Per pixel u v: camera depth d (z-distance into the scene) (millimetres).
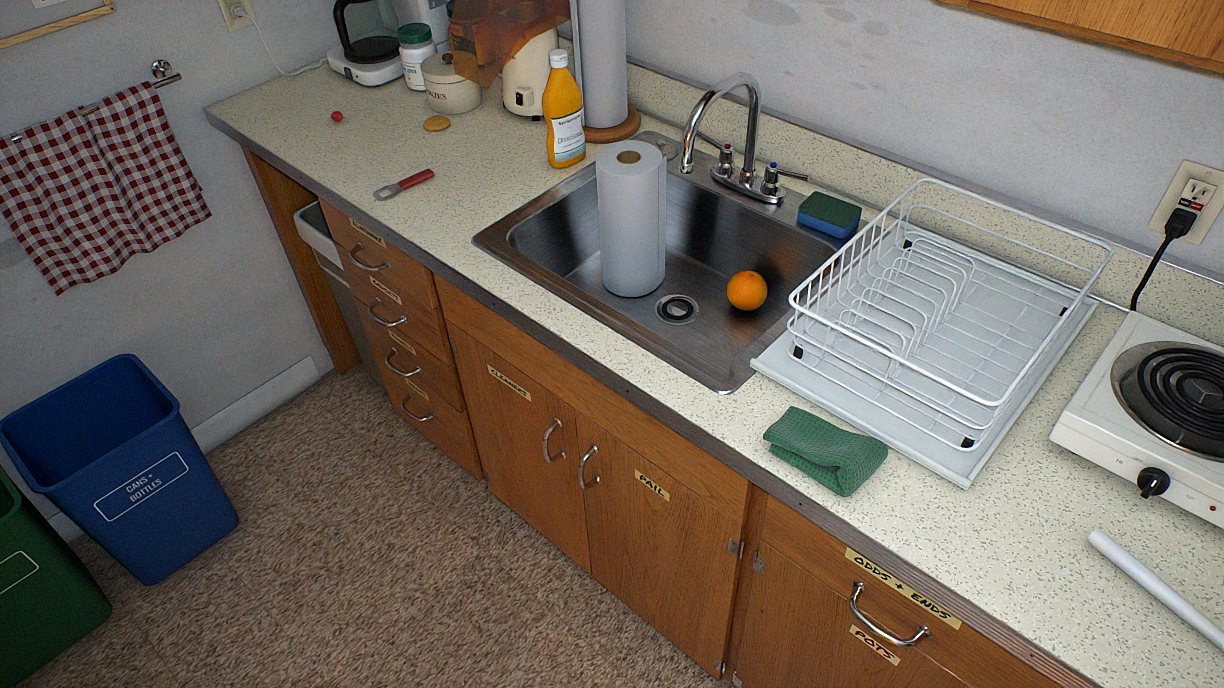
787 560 1182
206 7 1721
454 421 1892
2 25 1465
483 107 1761
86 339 1864
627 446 1340
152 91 1645
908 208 1288
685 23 1536
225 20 1760
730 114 1555
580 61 1552
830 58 1362
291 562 2001
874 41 1290
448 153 1630
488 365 1559
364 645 1840
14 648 1749
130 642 1868
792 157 1508
